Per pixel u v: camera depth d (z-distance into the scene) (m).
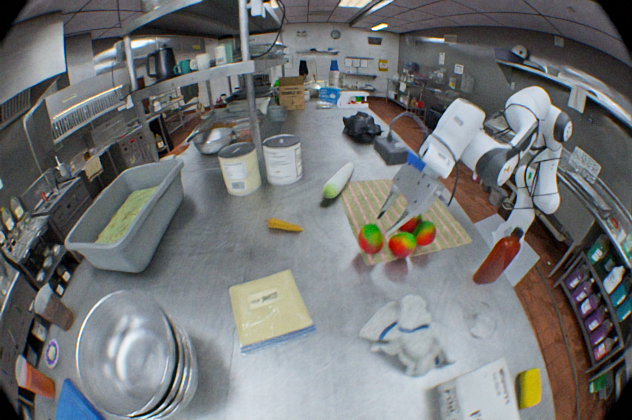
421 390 0.327
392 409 0.306
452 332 0.420
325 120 1.685
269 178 0.942
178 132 4.980
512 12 0.993
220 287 0.551
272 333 0.444
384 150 0.393
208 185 0.961
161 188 0.633
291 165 0.881
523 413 0.183
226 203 0.846
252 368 0.388
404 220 0.513
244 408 0.315
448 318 0.451
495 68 2.212
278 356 0.413
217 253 0.645
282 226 0.709
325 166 1.056
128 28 0.547
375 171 1.014
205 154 1.258
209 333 0.445
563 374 0.540
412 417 0.283
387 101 6.900
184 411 0.284
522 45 1.433
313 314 0.495
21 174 0.802
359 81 6.489
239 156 0.774
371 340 0.436
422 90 4.892
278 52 1.309
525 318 0.388
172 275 0.572
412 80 5.101
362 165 1.061
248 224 0.747
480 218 2.067
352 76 6.379
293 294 0.509
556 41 0.776
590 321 0.587
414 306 0.405
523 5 0.689
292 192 0.889
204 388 0.338
